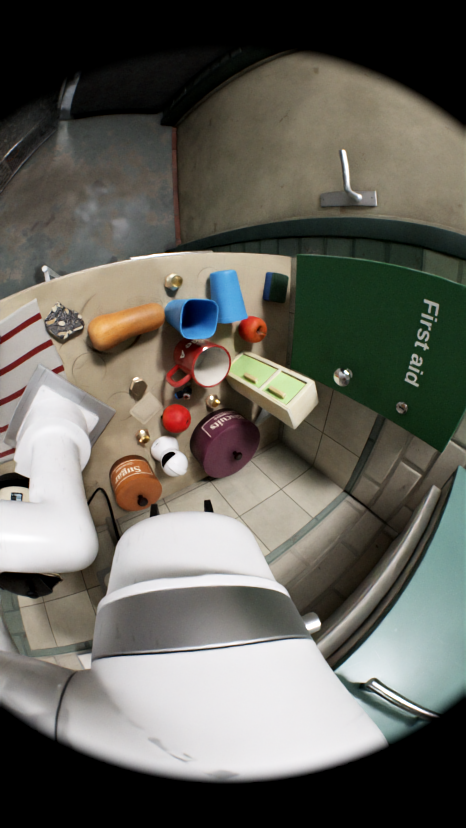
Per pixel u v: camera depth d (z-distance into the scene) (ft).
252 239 1.777
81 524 0.621
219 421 1.786
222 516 0.352
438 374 0.765
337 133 0.700
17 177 1.030
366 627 0.483
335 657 0.419
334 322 1.184
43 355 0.972
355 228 1.013
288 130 0.953
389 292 0.832
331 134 0.743
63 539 0.531
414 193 0.671
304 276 1.212
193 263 1.220
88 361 1.157
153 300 1.210
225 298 1.280
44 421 0.897
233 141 1.446
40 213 1.780
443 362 0.724
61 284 0.864
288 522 1.796
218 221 2.431
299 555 1.567
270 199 1.673
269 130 1.069
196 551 0.257
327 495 1.983
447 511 0.718
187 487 2.158
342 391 1.319
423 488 1.265
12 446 1.008
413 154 0.420
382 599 0.611
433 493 0.973
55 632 0.826
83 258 2.672
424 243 0.708
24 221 1.682
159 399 1.560
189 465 2.045
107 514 1.747
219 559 0.249
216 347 1.376
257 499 2.018
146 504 1.465
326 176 1.103
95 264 2.844
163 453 1.622
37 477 0.683
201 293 1.354
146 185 2.466
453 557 0.521
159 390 1.527
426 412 0.875
